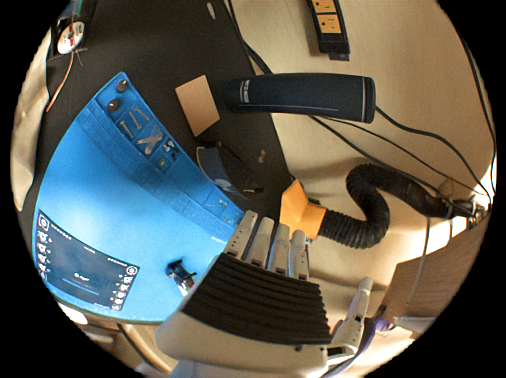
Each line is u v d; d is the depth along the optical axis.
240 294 0.061
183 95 0.177
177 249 0.203
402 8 0.060
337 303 0.428
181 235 0.208
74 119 0.074
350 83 0.137
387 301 0.257
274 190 0.454
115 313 0.082
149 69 0.131
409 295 0.157
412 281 0.194
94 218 0.100
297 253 0.134
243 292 0.063
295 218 0.273
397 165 0.294
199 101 0.200
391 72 0.165
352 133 0.316
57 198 0.059
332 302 0.442
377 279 0.435
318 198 0.636
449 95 0.093
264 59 0.281
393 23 0.095
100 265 0.093
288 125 0.403
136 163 0.143
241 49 0.239
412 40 0.093
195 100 0.194
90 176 0.097
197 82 0.189
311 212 0.271
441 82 0.095
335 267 0.575
